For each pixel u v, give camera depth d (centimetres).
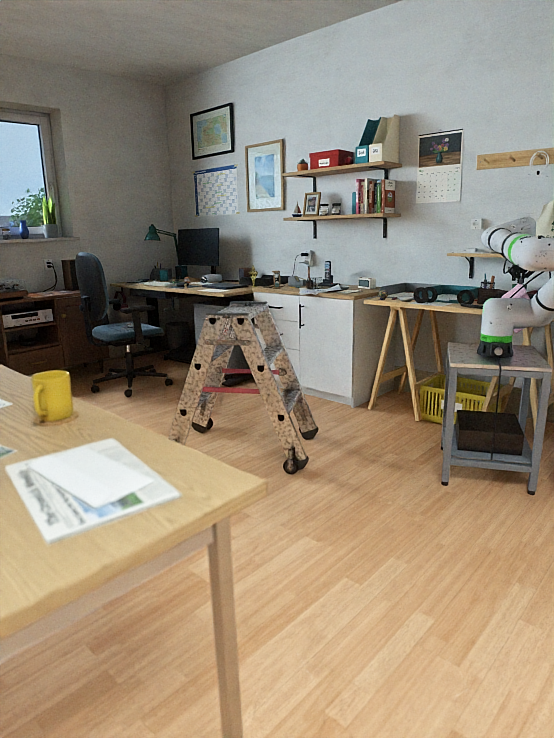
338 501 215.3
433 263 326.5
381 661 132.9
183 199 486.1
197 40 360.9
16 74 375.0
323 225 379.9
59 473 81.3
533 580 161.7
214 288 389.9
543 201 274.0
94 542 65.0
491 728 112.3
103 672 131.1
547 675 125.6
